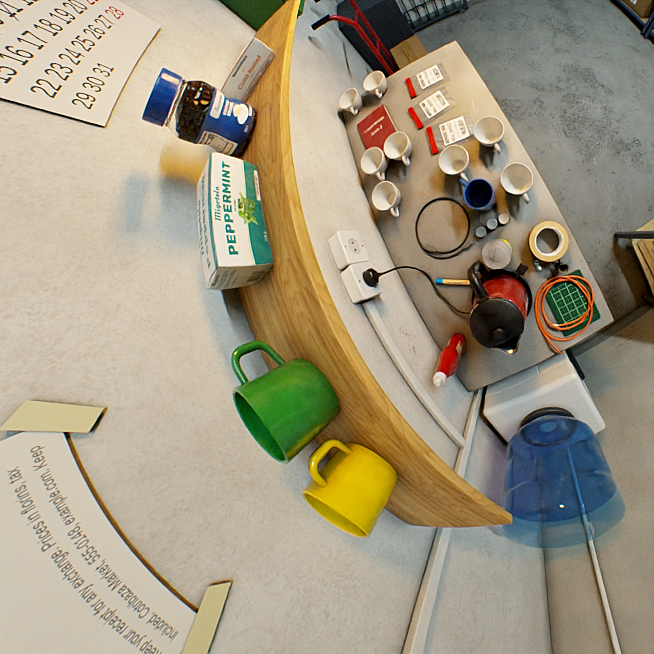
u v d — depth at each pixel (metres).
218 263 0.093
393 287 0.619
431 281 0.673
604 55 1.669
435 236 0.688
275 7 0.232
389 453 0.150
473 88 0.720
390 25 1.148
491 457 0.487
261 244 0.156
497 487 0.387
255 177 0.170
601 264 1.551
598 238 1.564
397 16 1.109
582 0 1.732
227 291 0.149
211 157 0.100
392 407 0.168
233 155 0.165
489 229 0.685
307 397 0.119
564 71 1.662
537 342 0.658
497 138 0.697
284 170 0.175
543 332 0.654
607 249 1.557
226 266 0.101
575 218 1.578
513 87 1.660
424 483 0.146
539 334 0.660
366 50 1.227
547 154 1.614
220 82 0.159
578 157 1.607
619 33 1.689
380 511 0.084
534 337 0.659
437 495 0.144
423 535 0.130
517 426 0.560
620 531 0.205
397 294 0.620
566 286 0.666
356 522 0.054
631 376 0.933
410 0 1.380
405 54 1.142
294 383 0.119
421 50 1.143
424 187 0.700
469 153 0.703
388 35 1.220
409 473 0.147
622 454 0.525
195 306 0.087
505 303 0.455
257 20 0.217
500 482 0.415
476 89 0.720
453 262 0.681
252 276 0.146
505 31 1.708
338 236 0.430
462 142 0.704
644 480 0.359
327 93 0.651
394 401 0.362
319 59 0.631
